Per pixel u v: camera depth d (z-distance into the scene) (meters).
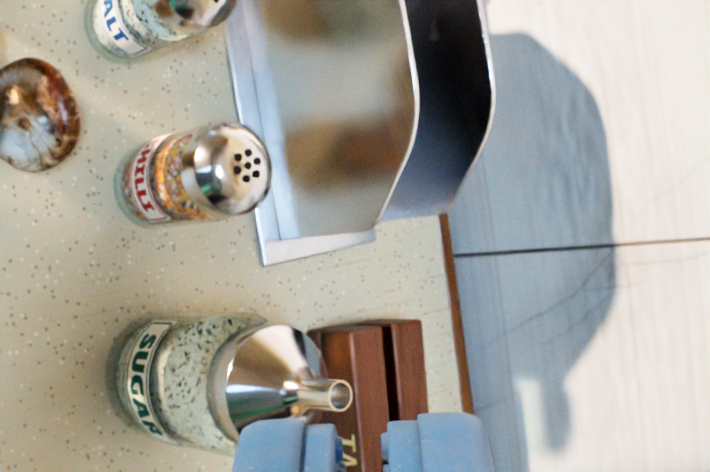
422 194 0.486
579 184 0.527
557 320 0.551
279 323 0.496
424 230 0.571
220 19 0.391
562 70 0.524
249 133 0.393
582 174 0.524
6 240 0.400
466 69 0.450
